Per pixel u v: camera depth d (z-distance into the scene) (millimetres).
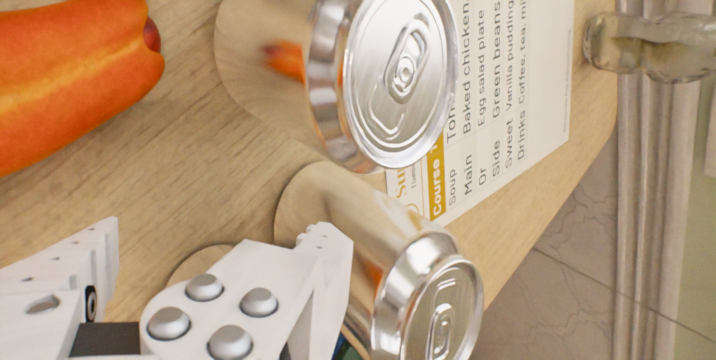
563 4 424
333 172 255
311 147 163
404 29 141
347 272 123
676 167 591
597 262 844
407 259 179
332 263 108
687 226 647
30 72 154
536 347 1181
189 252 241
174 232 233
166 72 215
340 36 129
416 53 147
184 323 57
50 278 83
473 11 343
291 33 143
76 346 62
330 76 132
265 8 166
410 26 140
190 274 220
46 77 158
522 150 429
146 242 225
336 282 106
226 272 73
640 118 622
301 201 243
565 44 441
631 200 707
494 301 1258
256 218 262
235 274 73
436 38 151
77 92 165
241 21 185
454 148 363
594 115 518
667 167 614
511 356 1326
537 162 454
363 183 242
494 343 1381
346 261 119
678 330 751
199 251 235
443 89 158
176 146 225
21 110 155
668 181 613
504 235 442
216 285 67
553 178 483
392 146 148
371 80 137
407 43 143
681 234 641
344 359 289
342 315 123
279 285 72
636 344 841
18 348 54
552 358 1138
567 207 848
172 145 224
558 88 448
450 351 196
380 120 143
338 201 225
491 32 362
